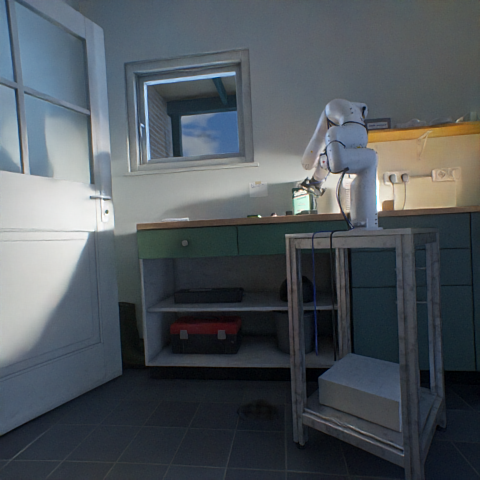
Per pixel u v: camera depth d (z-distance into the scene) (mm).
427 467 997
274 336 2006
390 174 1883
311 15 1961
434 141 1885
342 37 1939
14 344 1301
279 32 1989
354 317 1495
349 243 941
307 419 1069
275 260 2017
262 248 1540
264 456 1067
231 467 1023
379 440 929
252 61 2017
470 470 985
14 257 1309
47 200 1431
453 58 1860
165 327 1914
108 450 1136
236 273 2053
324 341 1867
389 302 1471
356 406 1032
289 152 2001
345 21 1935
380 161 1929
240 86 2106
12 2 1353
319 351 1710
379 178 1914
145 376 1744
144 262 1666
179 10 2072
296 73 1982
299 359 1078
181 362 1639
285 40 1986
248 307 1597
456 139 1869
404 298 848
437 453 1056
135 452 1118
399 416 943
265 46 2003
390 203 1483
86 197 1603
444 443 1104
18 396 1310
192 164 2108
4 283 1275
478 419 1236
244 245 1551
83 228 1583
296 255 1075
